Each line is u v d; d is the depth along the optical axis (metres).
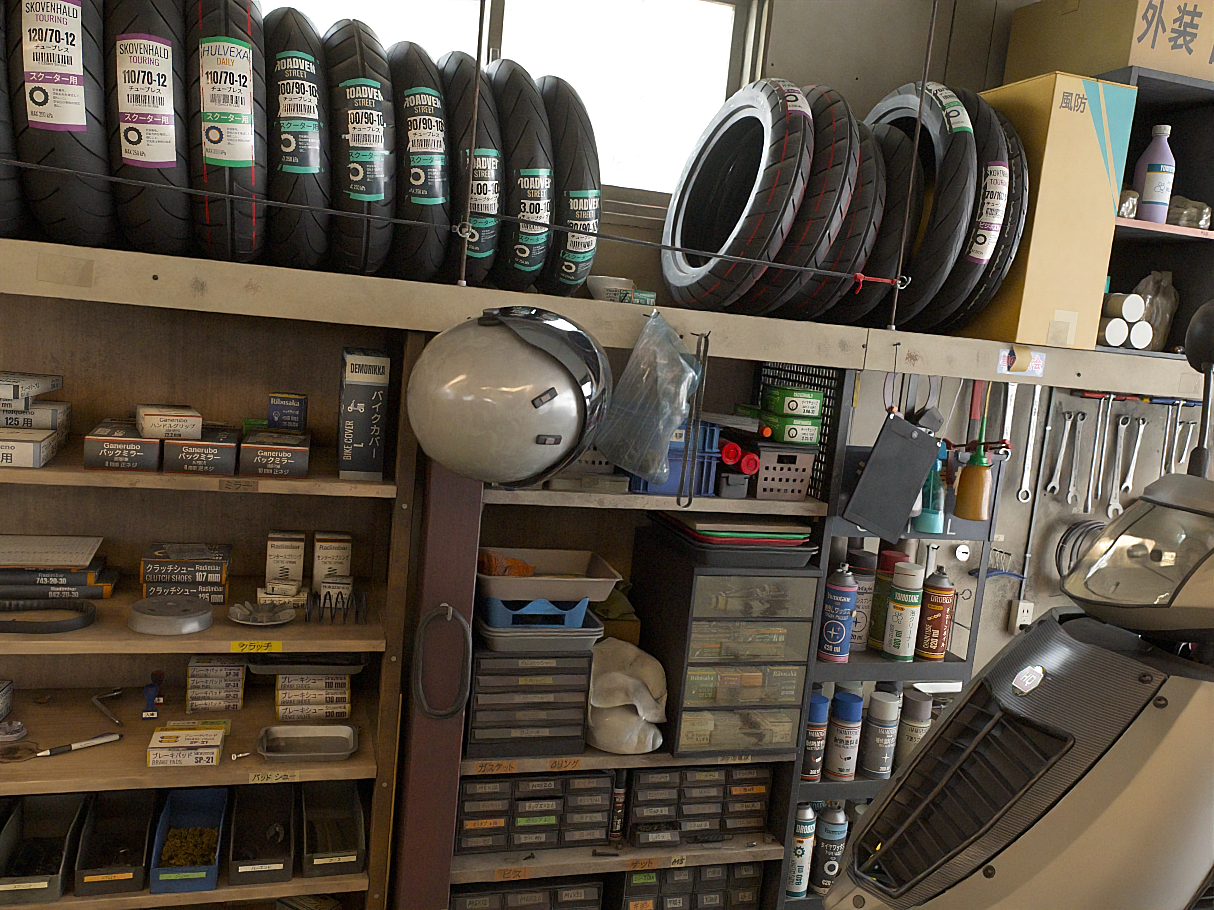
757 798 2.102
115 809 1.873
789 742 2.022
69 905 1.669
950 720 1.283
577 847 1.989
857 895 1.171
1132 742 1.083
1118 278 2.381
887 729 2.213
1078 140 1.945
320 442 2.060
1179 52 2.063
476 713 1.840
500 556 1.956
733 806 2.083
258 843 1.887
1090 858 1.052
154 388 1.954
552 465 1.503
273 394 1.846
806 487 1.974
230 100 1.508
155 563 1.809
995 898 1.083
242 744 1.821
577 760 1.900
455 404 1.413
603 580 1.897
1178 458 2.730
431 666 1.745
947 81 2.352
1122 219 2.034
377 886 1.824
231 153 1.529
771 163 1.787
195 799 1.901
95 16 1.466
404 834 1.781
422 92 1.641
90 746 1.759
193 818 1.905
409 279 1.827
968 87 2.370
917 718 2.238
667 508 1.873
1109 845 1.049
